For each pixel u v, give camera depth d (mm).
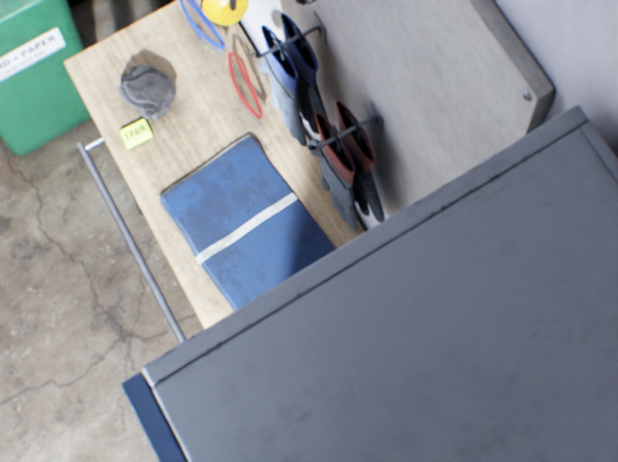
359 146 1507
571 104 953
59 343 2682
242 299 1957
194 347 823
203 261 1982
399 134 1429
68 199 2815
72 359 2668
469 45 1047
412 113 1329
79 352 2674
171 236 2008
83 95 2111
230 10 1685
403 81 1300
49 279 2740
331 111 1729
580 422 800
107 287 2732
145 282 2736
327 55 1577
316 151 1577
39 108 2704
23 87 2586
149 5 3015
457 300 834
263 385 812
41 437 2602
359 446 796
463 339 823
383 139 1517
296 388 811
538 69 970
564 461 791
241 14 1715
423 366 816
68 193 2821
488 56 1016
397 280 840
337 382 813
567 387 810
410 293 836
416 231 854
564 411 803
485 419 802
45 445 2595
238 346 823
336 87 1621
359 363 818
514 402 806
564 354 818
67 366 2662
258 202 2024
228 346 823
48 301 2720
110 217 2797
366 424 802
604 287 836
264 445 797
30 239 2778
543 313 830
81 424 2612
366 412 805
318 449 796
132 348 2677
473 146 1180
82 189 2825
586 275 840
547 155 875
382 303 834
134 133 2068
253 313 832
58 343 2682
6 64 2467
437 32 1111
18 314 2709
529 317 829
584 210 858
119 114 2096
